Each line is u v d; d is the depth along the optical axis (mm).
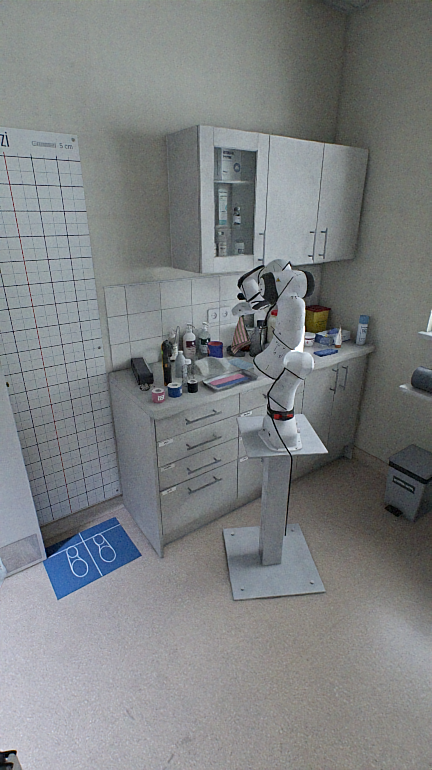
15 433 1737
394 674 1536
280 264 1519
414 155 2109
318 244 2268
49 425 1989
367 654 1606
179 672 1543
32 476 2025
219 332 2433
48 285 1772
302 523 2288
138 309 2065
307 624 1724
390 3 2038
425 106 2012
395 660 1584
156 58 1732
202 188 1736
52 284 1780
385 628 1707
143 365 2015
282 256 2138
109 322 1996
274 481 1792
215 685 1501
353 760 1294
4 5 1393
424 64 1973
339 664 1570
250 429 1782
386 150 2226
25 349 1804
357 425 2843
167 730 1370
